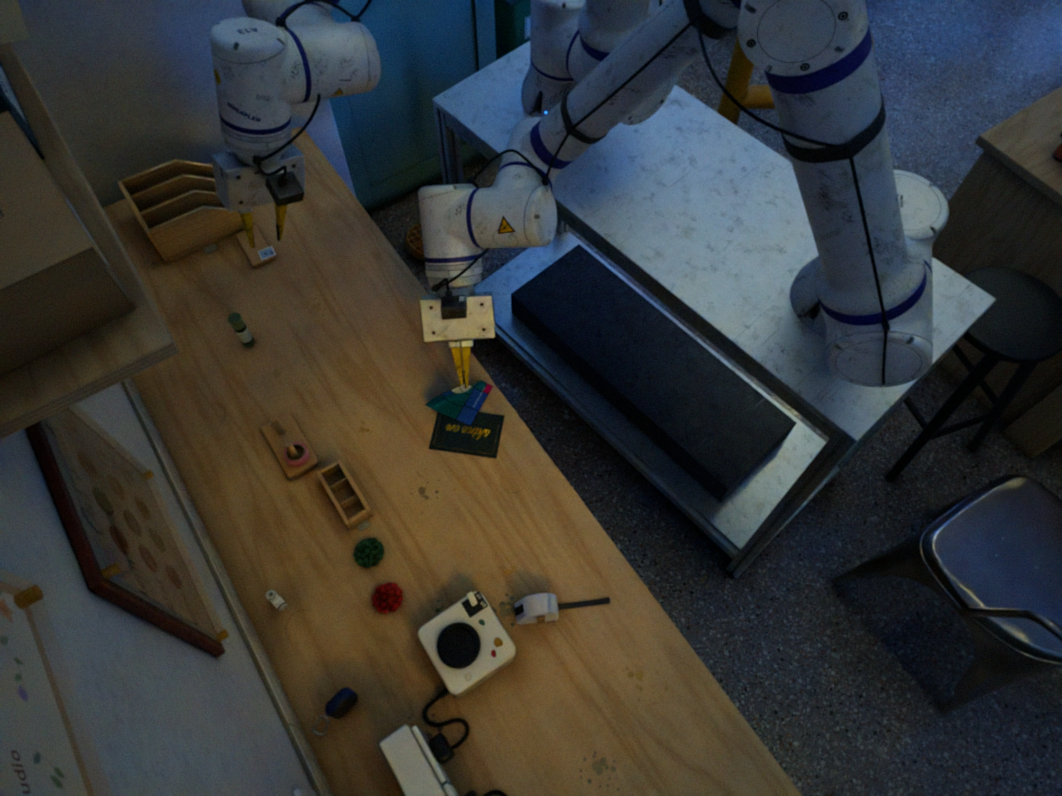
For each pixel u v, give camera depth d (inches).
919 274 44.38
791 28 31.57
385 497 53.58
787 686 81.15
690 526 89.69
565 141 48.36
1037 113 81.69
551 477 54.43
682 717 46.78
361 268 63.48
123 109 66.45
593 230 64.10
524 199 48.23
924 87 127.35
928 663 82.48
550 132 48.61
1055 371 86.87
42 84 61.37
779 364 57.65
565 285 94.56
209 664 36.24
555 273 95.47
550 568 51.20
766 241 63.52
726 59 130.55
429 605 49.93
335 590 50.37
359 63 44.85
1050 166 77.92
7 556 22.68
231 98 42.40
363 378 58.30
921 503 91.40
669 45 40.46
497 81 72.88
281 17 45.08
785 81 34.67
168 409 56.85
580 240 110.85
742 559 82.14
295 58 42.61
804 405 56.80
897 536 89.37
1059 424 88.32
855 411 55.73
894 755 78.08
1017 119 81.24
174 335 60.05
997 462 94.13
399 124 102.35
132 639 28.51
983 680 72.78
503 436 55.99
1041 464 94.06
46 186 25.20
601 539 52.22
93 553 28.08
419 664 48.14
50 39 59.35
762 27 31.82
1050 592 68.58
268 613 49.61
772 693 80.80
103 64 62.83
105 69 63.20
